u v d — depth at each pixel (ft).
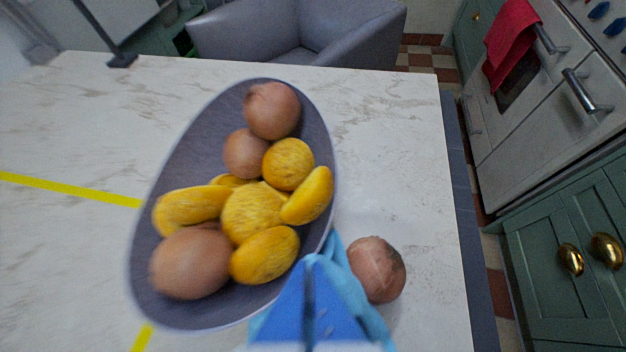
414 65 6.238
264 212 0.780
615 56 2.014
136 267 0.733
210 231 0.723
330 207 0.845
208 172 1.131
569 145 2.303
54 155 1.465
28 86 1.926
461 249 1.011
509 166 3.117
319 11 3.557
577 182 2.274
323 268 0.450
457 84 5.699
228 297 0.789
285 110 0.877
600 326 1.913
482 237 3.636
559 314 2.291
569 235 2.279
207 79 1.822
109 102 1.735
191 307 0.714
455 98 5.428
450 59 6.290
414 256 0.997
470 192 1.158
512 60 3.255
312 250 0.784
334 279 0.495
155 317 0.615
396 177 1.221
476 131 3.917
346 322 0.328
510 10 3.123
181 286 0.626
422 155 1.289
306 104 1.002
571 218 2.283
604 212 2.026
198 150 1.084
